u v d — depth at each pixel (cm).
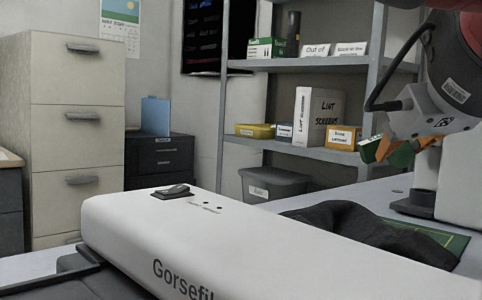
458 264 48.0
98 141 206.3
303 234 30.1
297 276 22.9
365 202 75.6
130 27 278.9
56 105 189.3
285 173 209.3
